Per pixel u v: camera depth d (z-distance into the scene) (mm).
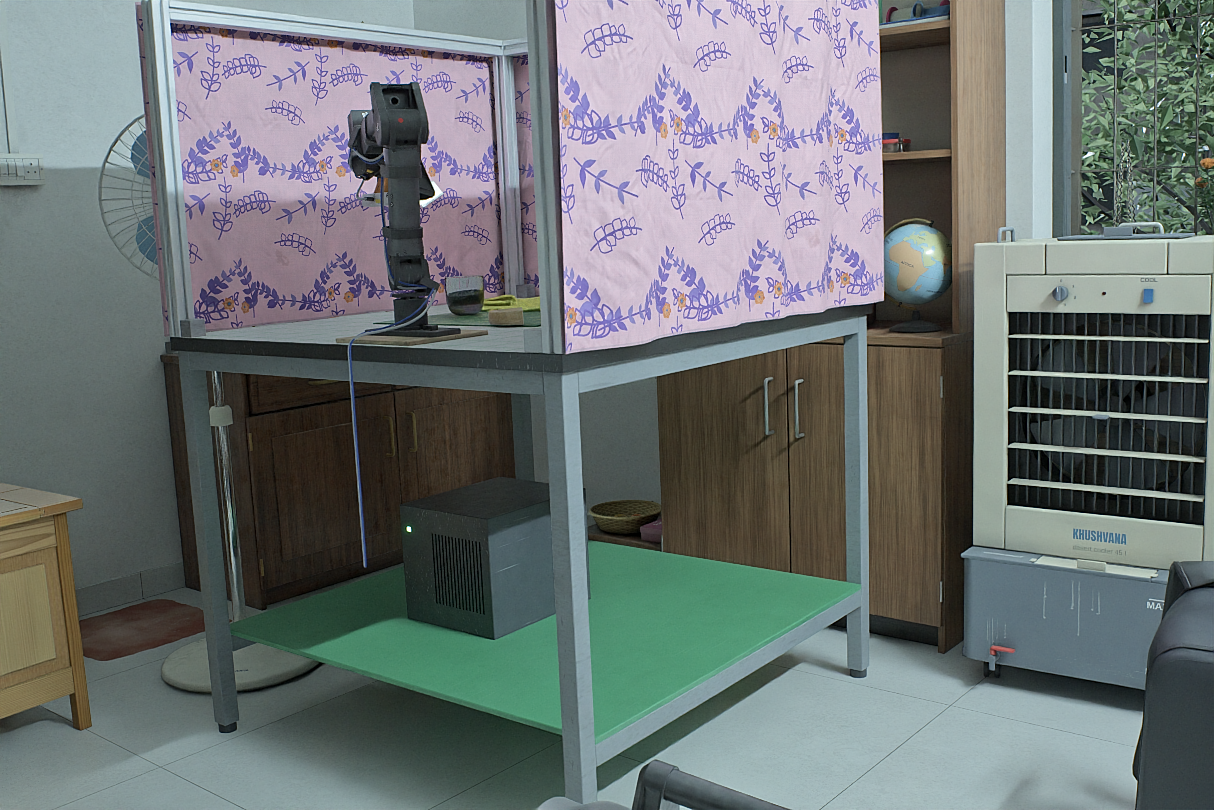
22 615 2549
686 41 2049
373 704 2769
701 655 2356
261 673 2896
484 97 3244
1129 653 2501
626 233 1915
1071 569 2551
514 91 3253
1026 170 3012
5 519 2479
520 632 2534
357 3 4148
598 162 1874
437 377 2046
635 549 3137
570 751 1979
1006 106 3021
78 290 3446
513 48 3185
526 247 3330
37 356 3365
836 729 2529
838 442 3014
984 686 2717
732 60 2147
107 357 3528
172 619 3441
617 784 2325
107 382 3533
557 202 1826
